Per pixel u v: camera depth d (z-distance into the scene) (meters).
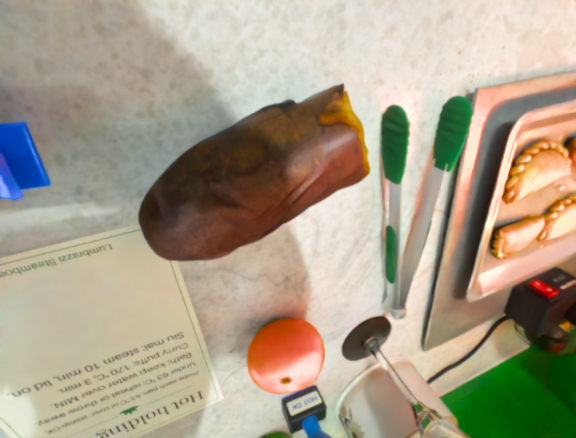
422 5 0.216
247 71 0.191
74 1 0.147
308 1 0.187
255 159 0.168
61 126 0.166
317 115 0.178
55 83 0.158
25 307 0.199
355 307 0.337
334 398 0.404
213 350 0.282
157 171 0.196
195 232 0.160
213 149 0.169
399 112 0.221
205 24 0.172
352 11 0.199
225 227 0.163
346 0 0.195
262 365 0.258
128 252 0.210
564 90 0.297
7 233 0.178
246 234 0.171
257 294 0.273
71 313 0.213
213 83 0.186
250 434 0.364
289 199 0.175
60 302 0.207
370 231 0.294
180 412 0.299
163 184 0.165
